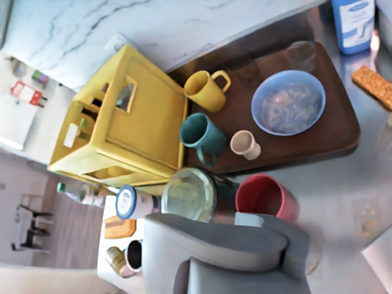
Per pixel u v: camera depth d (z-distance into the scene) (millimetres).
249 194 344
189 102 627
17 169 4587
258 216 146
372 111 284
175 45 511
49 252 3348
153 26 451
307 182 329
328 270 248
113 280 551
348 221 259
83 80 647
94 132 335
